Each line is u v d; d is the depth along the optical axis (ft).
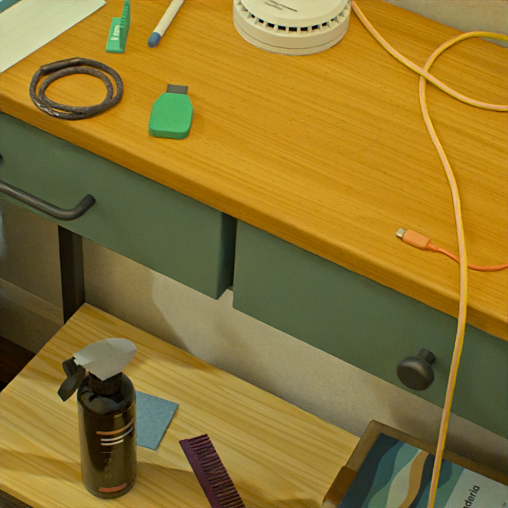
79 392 5.382
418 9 4.604
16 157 4.360
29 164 4.349
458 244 3.860
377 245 3.842
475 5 4.483
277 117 4.162
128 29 4.378
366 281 3.901
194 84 4.241
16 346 6.970
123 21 4.275
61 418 5.981
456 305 3.750
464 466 5.439
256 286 4.153
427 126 4.149
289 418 6.040
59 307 6.692
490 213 3.944
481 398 3.953
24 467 5.811
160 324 6.371
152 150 4.044
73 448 5.884
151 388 6.108
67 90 4.195
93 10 4.441
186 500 5.745
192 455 5.873
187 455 5.872
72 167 4.251
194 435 5.958
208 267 4.212
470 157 4.090
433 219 3.918
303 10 4.307
